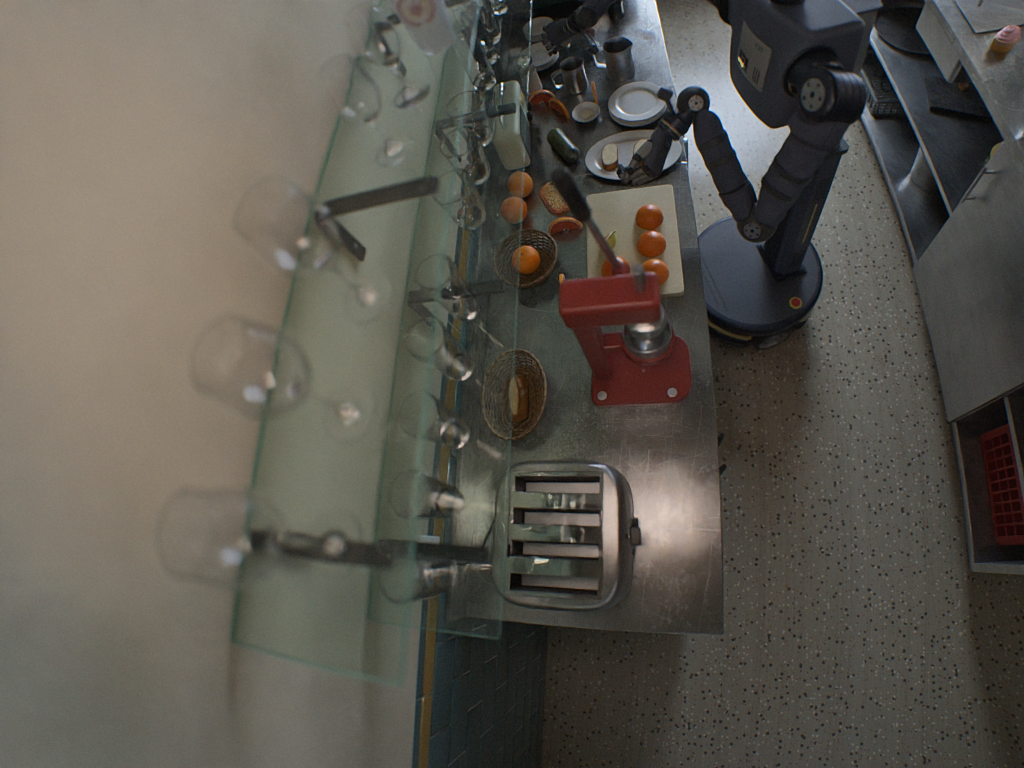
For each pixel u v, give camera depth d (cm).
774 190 93.6
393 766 76.1
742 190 99.9
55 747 29.1
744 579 167.6
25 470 30.6
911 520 153.4
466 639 110.5
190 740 41.1
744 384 190.0
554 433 115.4
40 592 30.4
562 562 87.2
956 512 147.9
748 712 151.7
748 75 94.8
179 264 46.3
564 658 178.5
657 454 106.3
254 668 51.5
